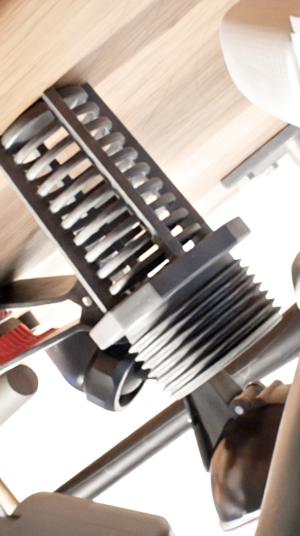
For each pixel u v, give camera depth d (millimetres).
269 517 97
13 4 174
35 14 183
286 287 1178
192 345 223
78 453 1315
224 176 680
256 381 392
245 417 375
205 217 884
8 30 181
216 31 292
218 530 1235
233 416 382
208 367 222
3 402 862
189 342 222
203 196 703
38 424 1336
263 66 187
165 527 129
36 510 135
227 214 1194
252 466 361
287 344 641
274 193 1170
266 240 1180
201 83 344
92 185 373
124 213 251
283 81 184
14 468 1355
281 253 1175
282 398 372
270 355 646
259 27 186
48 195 246
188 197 641
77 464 1318
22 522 134
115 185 226
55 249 449
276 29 181
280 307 232
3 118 225
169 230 225
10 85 208
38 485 1344
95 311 390
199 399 392
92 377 398
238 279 228
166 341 225
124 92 280
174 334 224
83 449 1312
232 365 660
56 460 1328
